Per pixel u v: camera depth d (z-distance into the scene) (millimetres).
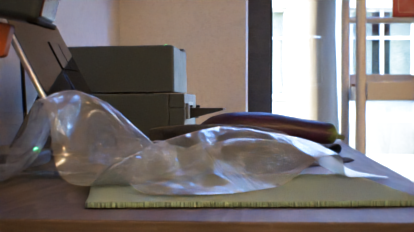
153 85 1223
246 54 2251
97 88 1229
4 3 775
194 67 2232
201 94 2232
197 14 2229
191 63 2232
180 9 2232
